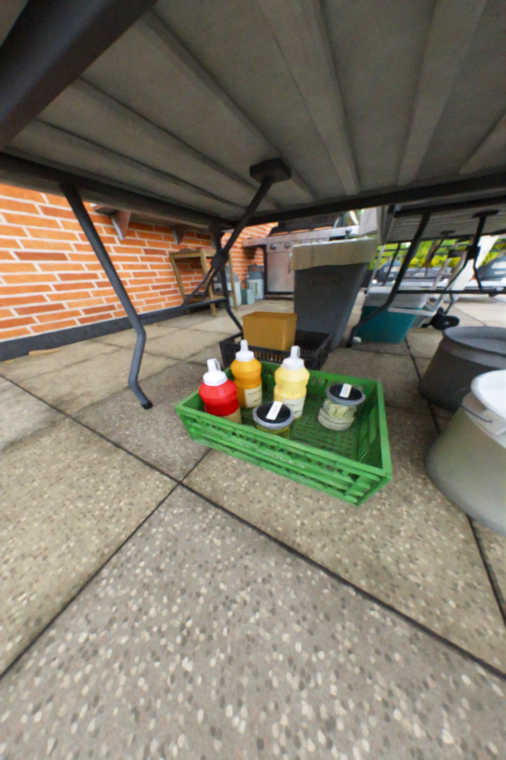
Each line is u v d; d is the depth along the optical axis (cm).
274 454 35.6
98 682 20.7
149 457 46.2
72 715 19.2
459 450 31.6
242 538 31.5
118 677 21.0
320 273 76.3
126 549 30.8
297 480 38.9
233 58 18.9
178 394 70.0
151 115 25.3
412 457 43.4
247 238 246.7
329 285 77.7
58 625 24.3
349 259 68.0
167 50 16.8
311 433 50.9
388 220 69.7
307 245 71.2
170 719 18.9
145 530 33.0
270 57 19.0
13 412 64.2
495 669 20.8
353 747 17.5
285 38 16.1
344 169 38.0
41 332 116.1
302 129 29.0
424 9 15.9
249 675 20.8
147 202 44.8
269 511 34.8
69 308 123.7
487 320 141.3
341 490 37.0
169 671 21.2
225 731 18.3
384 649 21.9
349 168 37.7
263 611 24.6
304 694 19.7
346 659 21.4
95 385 78.3
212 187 47.3
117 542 31.7
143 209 57.9
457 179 46.0
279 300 276.7
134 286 153.8
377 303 97.8
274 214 63.8
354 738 17.8
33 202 99.3
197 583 27.1
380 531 31.6
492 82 22.7
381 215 73.2
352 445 46.2
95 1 11.5
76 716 19.2
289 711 19.0
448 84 20.9
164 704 19.5
